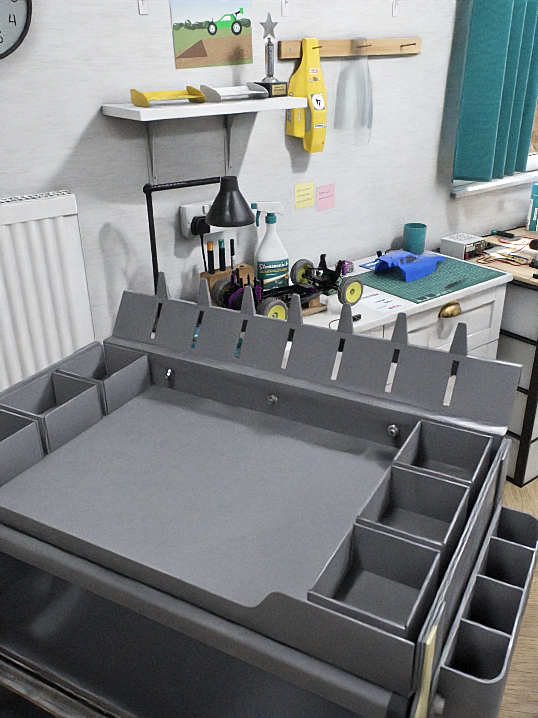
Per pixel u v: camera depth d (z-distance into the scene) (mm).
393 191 2336
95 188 1681
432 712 603
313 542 733
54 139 1582
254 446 907
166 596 673
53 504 800
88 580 709
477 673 662
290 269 2166
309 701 843
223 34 1751
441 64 2271
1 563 1003
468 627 646
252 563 705
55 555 730
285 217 2081
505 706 1638
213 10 1713
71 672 887
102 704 827
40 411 987
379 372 915
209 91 1652
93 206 1693
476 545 726
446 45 2256
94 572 706
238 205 1647
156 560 711
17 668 729
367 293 2006
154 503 799
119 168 1702
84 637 938
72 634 943
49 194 1558
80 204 1671
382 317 1833
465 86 2278
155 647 920
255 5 1782
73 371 1032
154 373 1067
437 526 749
